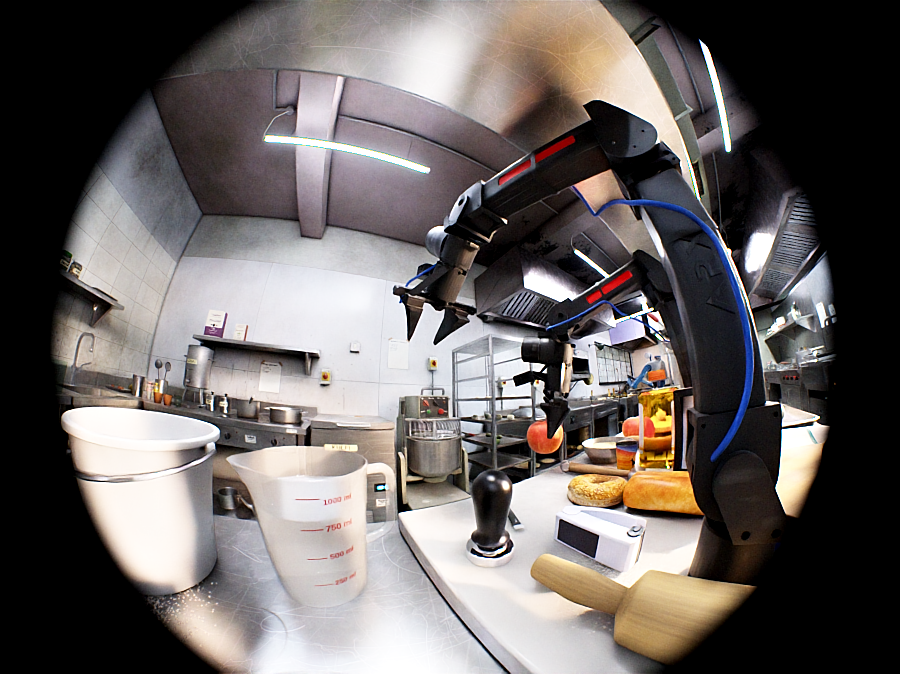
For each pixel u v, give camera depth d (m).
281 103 0.696
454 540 0.192
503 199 0.258
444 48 0.101
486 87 0.147
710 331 0.072
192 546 0.059
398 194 1.796
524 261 2.110
